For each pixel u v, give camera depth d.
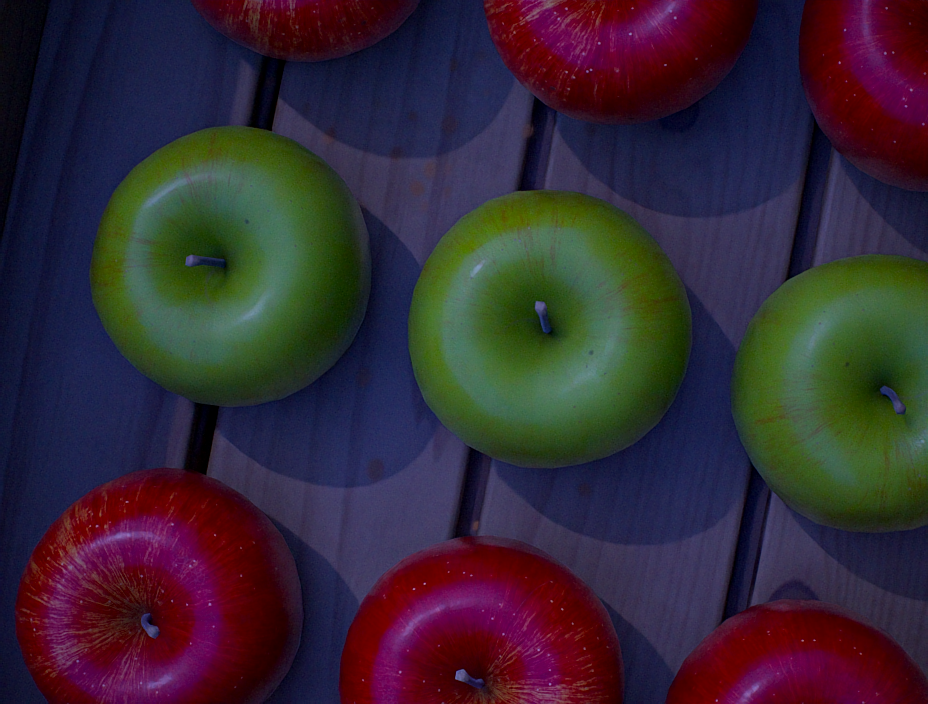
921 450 0.535
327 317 0.553
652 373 0.542
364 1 0.552
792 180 0.601
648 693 0.602
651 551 0.602
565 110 0.565
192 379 0.552
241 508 0.565
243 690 0.553
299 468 0.608
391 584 0.556
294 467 0.608
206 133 0.558
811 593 0.599
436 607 0.542
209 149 0.550
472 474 0.614
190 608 0.546
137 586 0.552
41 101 0.614
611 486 0.603
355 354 0.608
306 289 0.545
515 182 0.606
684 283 0.602
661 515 0.602
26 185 0.614
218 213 0.548
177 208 0.546
